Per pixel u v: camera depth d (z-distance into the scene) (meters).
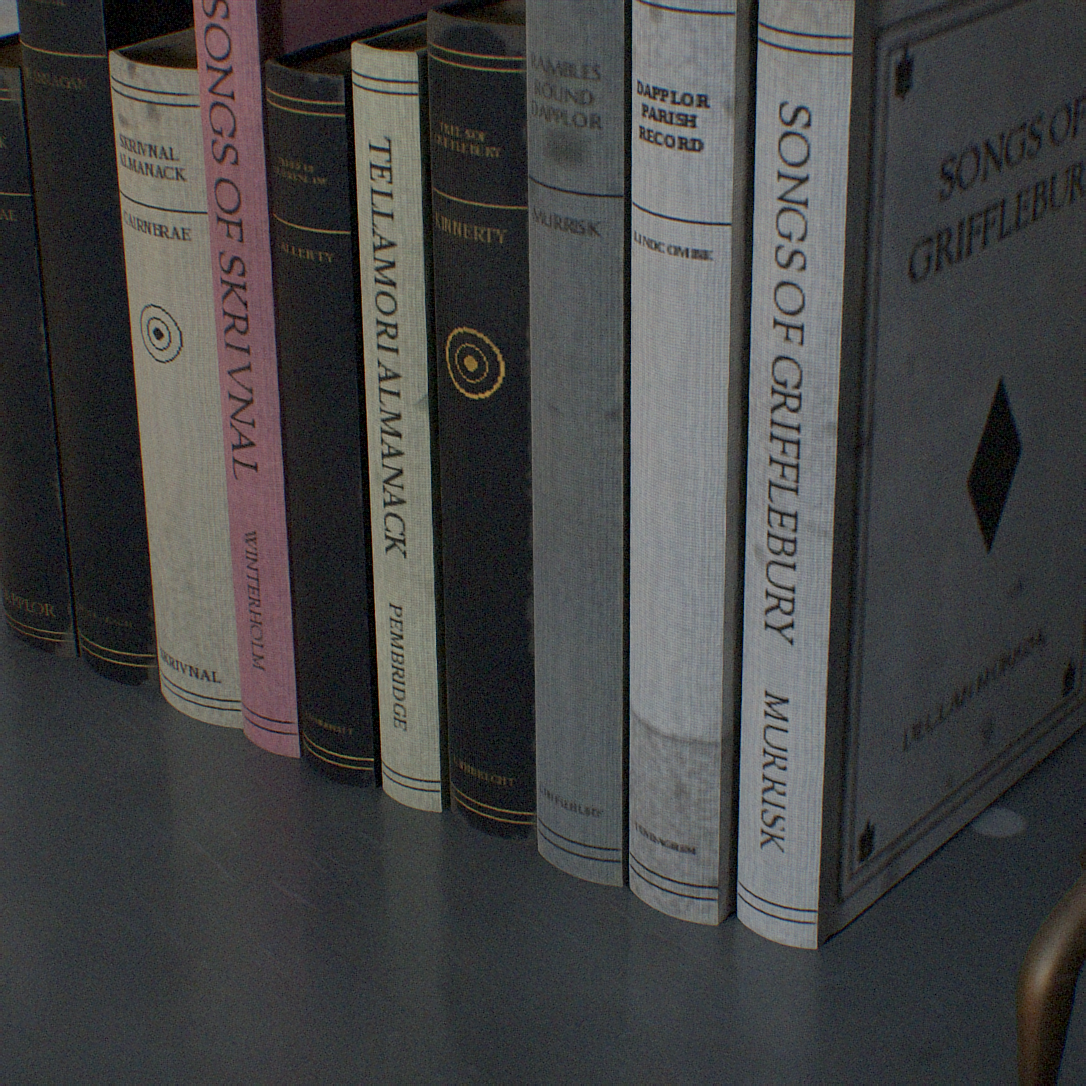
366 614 0.650
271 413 0.645
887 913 0.616
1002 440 0.612
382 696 0.656
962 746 0.638
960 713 0.632
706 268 0.543
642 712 0.599
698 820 0.600
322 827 0.655
